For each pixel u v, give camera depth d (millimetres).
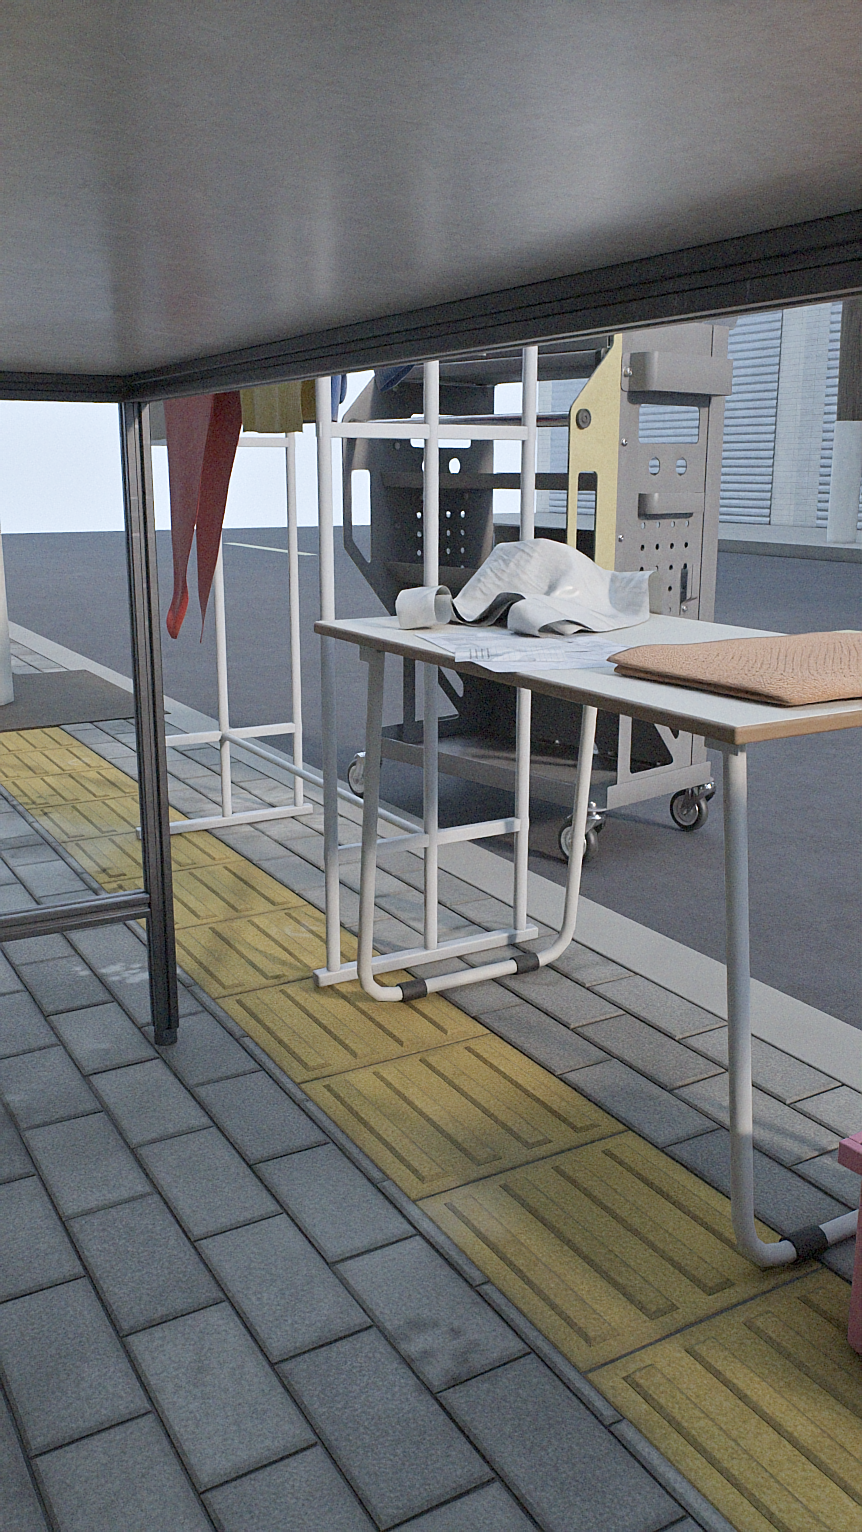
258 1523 919
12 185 476
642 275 638
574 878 1907
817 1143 1437
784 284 555
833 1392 1053
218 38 312
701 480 2461
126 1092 1555
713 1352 1097
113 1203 1322
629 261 648
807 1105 1524
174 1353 1096
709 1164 1394
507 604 1581
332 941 1861
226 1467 971
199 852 2528
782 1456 987
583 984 1881
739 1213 1170
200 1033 1713
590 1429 1009
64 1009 1788
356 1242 1253
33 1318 1140
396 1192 1338
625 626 1592
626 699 1112
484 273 690
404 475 2680
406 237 582
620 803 2403
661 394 2335
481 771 2572
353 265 664
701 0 286
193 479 2089
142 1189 1347
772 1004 1806
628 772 2464
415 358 869
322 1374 1071
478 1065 1631
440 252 623
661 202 504
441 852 2514
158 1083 1576
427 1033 1722
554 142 411
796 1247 1207
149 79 345
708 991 1850
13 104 369
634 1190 1350
